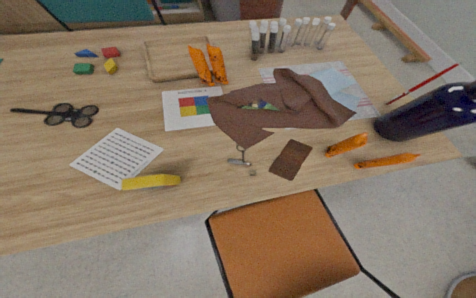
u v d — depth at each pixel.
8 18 1.278
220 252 0.496
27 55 0.400
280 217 0.538
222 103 0.371
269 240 0.510
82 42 0.428
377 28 1.726
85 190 0.285
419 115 0.272
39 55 0.402
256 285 0.464
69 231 0.260
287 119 0.365
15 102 0.346
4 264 0.796
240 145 0.332
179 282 0.807
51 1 0.622
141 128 0.339
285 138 0.349
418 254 0.916
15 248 0.248
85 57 0.408
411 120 0.286
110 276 0.801
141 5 0.675
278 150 0.337
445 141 0.369
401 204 1.022
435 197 1.052
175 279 0.811
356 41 0.495
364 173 0.328
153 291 0.788
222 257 0.490
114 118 0.345
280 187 0.307
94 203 0.278
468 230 0.983
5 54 0.397
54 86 0.368
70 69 0.390
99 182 0.292
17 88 0.360
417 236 0.953
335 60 0.456
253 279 0.469
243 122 0.356
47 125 0.330
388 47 1.638
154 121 0.347
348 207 0.997
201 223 0.916
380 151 0.350
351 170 0.329
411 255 0.913
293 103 0.363
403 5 1.629
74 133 0.326
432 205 1.031
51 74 0.381
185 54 0.421
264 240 0.509
